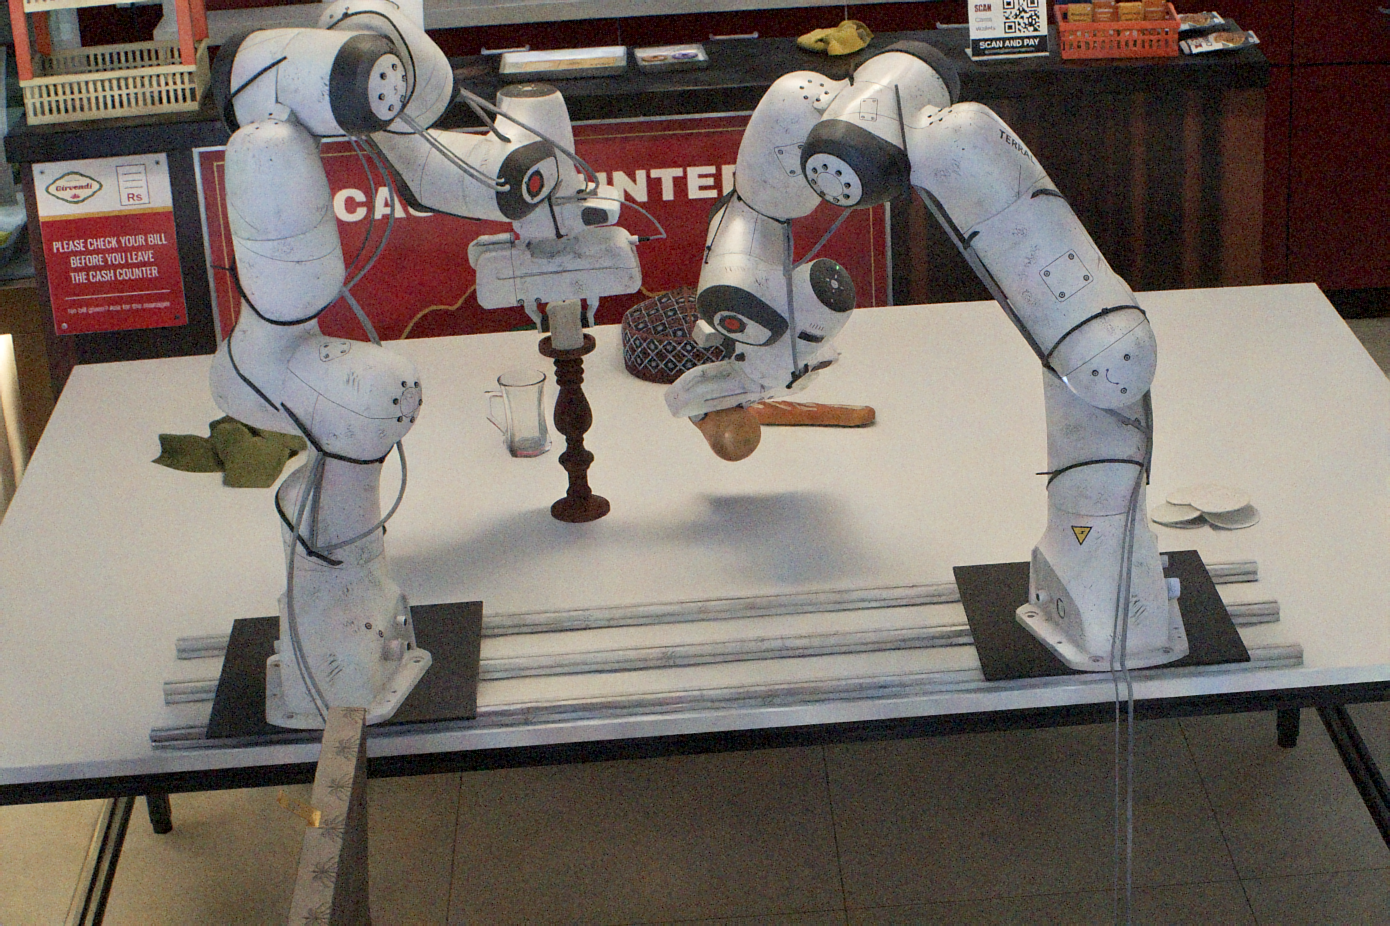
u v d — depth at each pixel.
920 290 4.415
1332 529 3.416
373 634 2.968
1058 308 2.912
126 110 4.167
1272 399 3.815
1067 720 3.077
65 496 3.603
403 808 4.452
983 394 3.850
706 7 5.884
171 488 3.617
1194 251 4.436
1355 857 4.259
